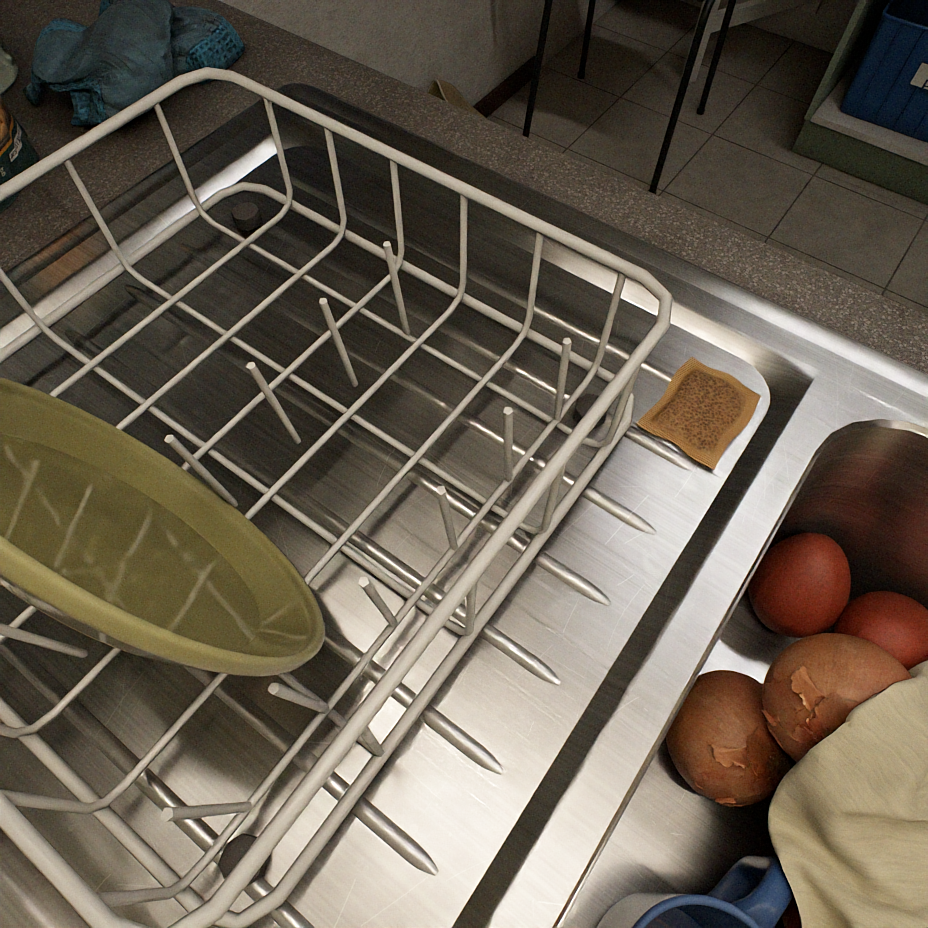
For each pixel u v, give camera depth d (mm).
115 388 386
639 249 431
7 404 263
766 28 2224
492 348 398
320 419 374
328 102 508
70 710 296
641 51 2167
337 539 328
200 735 294
